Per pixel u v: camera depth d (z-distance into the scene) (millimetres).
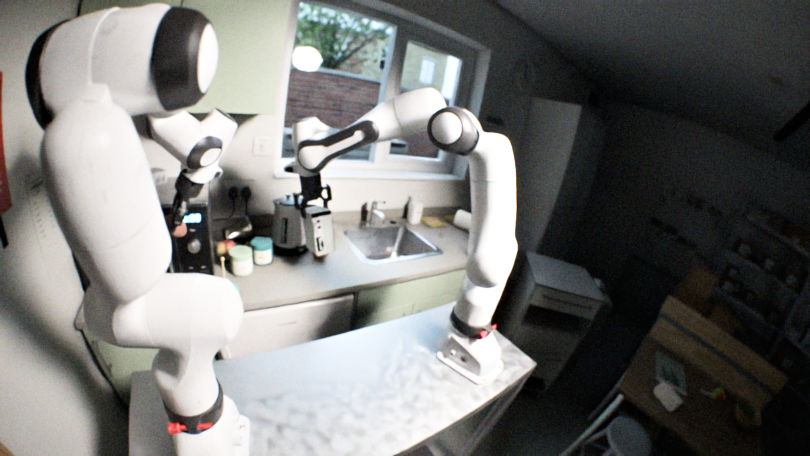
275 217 1136
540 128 2046
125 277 204
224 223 1243
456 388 696
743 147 1503
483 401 662
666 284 2317
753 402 563
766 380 527
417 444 544
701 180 2014
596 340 2290
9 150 253
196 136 493
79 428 378
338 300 1069
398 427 568
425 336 876
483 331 733
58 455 240
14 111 245
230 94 806
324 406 587
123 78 155
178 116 481
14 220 291
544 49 1918
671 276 2325
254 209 1318
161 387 322
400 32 1432
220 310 328
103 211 159
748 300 1409
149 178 210
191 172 590
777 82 470
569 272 1545
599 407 1393
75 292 574
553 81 2137
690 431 596
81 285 622
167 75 175
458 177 2027
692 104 1617
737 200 1631
